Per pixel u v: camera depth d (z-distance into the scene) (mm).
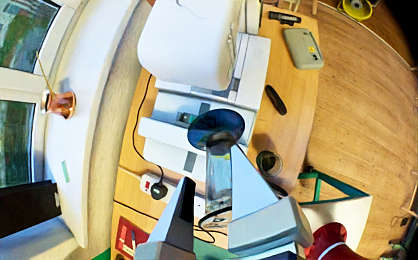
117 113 518
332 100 878
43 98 330
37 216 345
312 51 311
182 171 419
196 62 185
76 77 386
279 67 380
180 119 365
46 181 440
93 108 368
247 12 250
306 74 353
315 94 349
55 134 433
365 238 700
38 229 362
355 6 448
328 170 916
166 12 180
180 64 197
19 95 321
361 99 758
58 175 437
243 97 341
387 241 512
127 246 578
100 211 554
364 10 410
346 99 824
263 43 314
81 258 465
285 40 353
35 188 355
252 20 270
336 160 888
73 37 407
